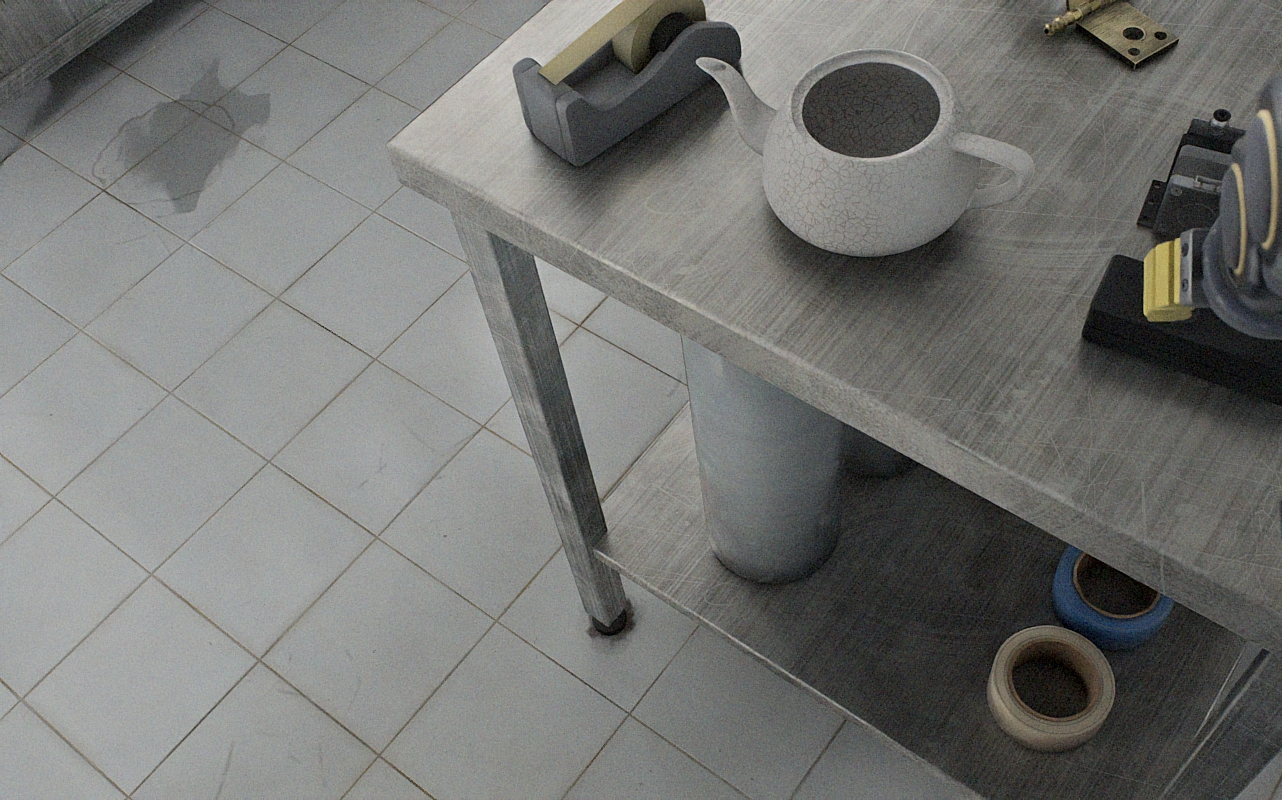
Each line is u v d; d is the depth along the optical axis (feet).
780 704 4.742
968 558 4.219
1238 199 1.033
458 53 7.016
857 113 2.646
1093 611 3.914
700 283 2.514
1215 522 2.123
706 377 3.341
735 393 3.317
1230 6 2.833
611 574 4.614
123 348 6.017
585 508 4.160
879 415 2.343
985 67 2.791
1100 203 2.541
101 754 4.868
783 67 2.849
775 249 2.547
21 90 6.608
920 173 2.314
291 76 7.030
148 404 5.812
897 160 2.291
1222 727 2.523
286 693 4.943
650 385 5.625
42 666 5.103
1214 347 2.199
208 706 4.941
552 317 5.894
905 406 2.308
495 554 5.211
